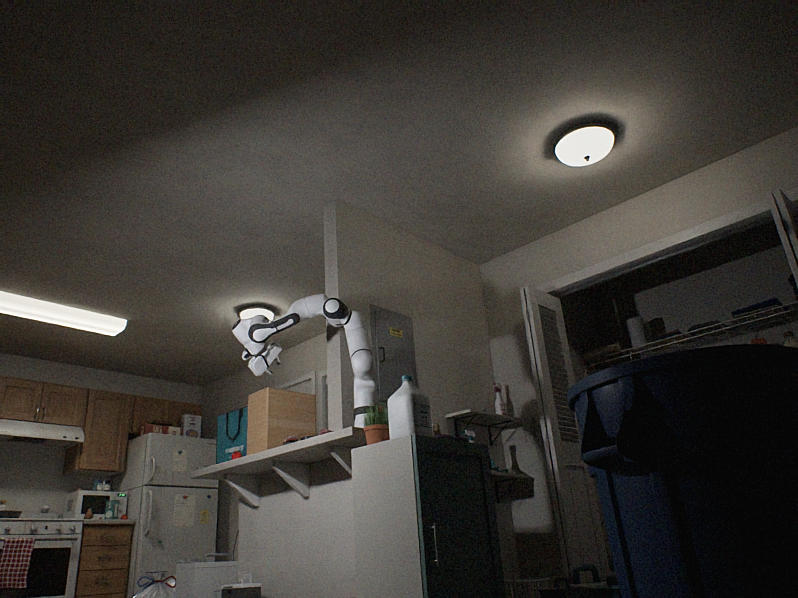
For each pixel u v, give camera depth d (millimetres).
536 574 3839
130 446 6091
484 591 2337
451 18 2602
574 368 4580
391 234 4083
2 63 2676
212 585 3363
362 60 2785
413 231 4226
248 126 3145
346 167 3513
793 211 3188
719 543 1545
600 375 1822
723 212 3582
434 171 3600
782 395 1652
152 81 2824
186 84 2854
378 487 2390
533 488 3994
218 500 6460
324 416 5605
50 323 5296
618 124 3309
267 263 4526
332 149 3356
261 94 2942
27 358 6011
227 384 6888
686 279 4690
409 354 3809
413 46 2729
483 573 2366
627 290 4997
